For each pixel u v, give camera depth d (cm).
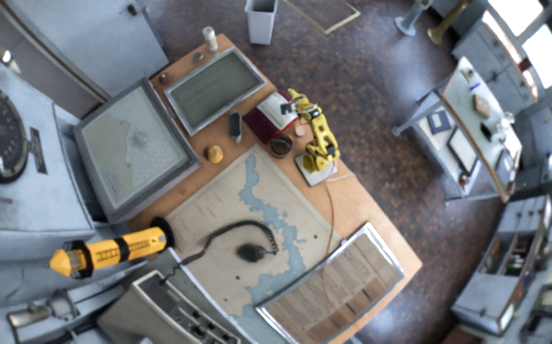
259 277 79.6
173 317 39.8
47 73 128.6
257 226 87.0
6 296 13.3
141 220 86.5
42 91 134.4
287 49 237.5
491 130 117.4
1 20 61.3
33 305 15.4
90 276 33.0
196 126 99.8
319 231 86.2
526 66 132.2
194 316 45.8
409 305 144.5
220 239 84.8
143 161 86.1
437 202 181.1
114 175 81.8
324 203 90.6
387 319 141.5
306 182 93.6
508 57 153.6
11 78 40.6
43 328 15.2
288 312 73.4
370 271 78.8
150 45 191.9
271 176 93.9
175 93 106.6
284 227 86.9
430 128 177.3
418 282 153.1
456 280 146.6
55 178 47.7
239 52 115.4
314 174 93.3
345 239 83.7
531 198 126.1
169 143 89.9
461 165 164.5
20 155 34.8
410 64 237.2
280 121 98.1
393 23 261.1
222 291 77.0
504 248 137.4
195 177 93.8
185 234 85.0
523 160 178.2
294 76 225.9
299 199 90.8
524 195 139.9
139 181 82.5
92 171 80.9
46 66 123.5
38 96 56.2
